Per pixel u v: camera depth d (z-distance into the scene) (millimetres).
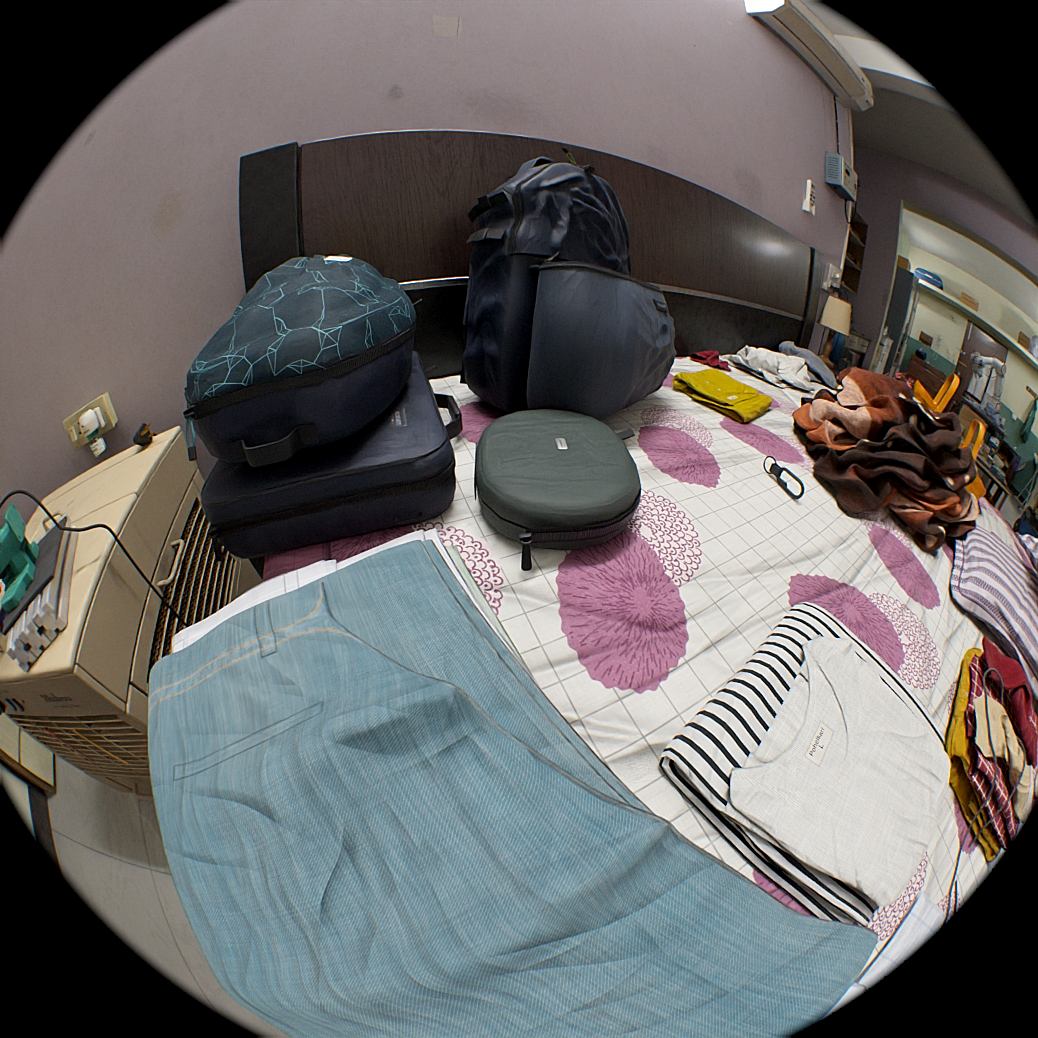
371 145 376
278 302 269
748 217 737
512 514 334
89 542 234
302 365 245
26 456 257
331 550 347
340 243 472
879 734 154
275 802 100
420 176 452
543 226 402
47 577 131
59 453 350
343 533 346
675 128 540
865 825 102
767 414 681
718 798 160
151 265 322
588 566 345
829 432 501
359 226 468
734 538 378
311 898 71
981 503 500
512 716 172
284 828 94
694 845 107
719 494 442
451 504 409
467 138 431
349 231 466
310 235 437
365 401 311
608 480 348
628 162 555
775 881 110
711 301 875
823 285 1119
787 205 793
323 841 96
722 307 904
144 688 234
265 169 310
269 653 180
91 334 299
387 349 323
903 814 89
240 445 257
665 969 51
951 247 1370
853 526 399
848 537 381
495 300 451
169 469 426
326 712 143
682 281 799
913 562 337
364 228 474
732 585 326
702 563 349
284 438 256
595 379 442
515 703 179
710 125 538
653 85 431
